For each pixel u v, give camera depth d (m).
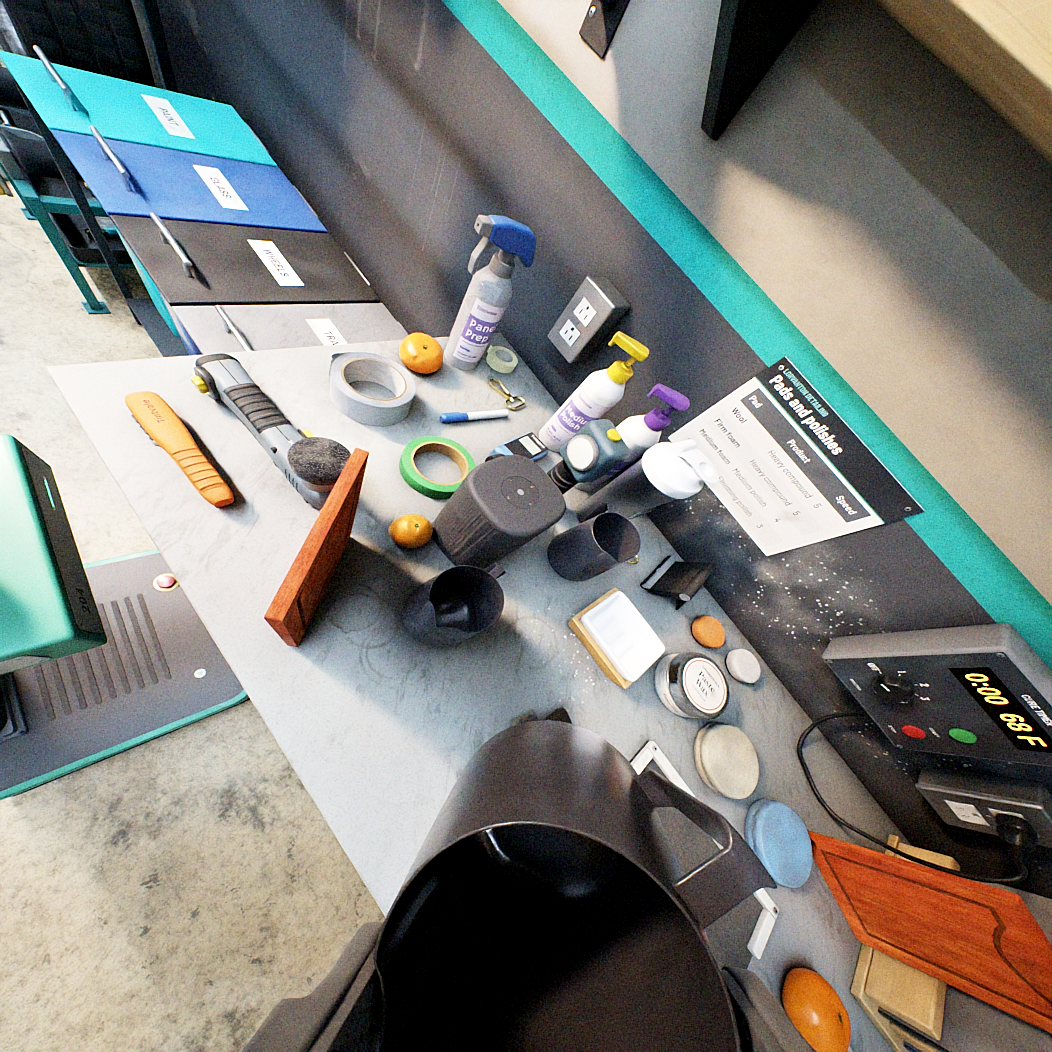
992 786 0.488
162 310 1.187
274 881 0.928
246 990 0.842
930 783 0.529
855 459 0.449
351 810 0.352
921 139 0.322
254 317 0.748
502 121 0.563
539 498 0.408
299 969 0.886
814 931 0.492
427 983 0.109
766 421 0.496
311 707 0.373
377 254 0.916
